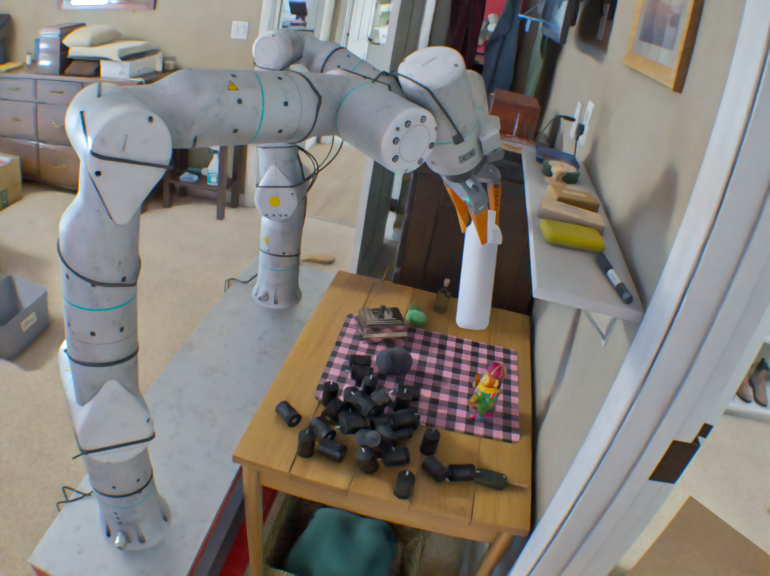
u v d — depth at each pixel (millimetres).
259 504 1119
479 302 1119
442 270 1723
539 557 902
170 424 1184
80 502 934
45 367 2047
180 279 2836
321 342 1391
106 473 786
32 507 1468
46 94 3068
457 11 2854
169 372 1331
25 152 3312
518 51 2949
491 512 1012
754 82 490
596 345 959
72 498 935
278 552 1502
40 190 3468
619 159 1058
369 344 1415
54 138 3217
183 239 3208
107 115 504
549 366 1298
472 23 2849
